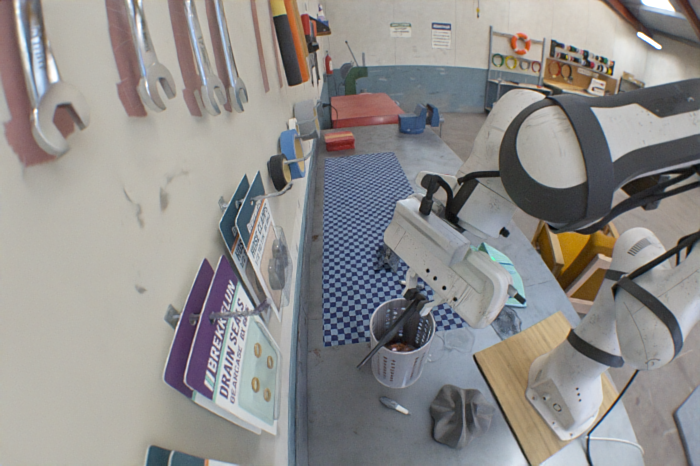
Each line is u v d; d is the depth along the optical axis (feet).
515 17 12.210
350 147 4.912
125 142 0.365
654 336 0.571
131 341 0.341
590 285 3.572
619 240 1.057
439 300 1.118
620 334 0.761
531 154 0.519
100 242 0.306
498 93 14.506
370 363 1.897
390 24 12.918
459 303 1.021
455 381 1.716
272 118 1.510
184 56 0.532
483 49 13.927
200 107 0.655
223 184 0.819
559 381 1.277
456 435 1.314
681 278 0.557
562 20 11.773
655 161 0.335
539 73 14.778
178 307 0.508
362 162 4.438
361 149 4.882
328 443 1.449
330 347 2.021
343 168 4.301
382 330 1.819
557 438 1.195
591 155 0.417
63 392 0.171
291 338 1.745
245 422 0.596
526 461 1.159
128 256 0.372
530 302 2.140
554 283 2.257
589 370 1.077
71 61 0.196
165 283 0.476
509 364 1.715
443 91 15.903
